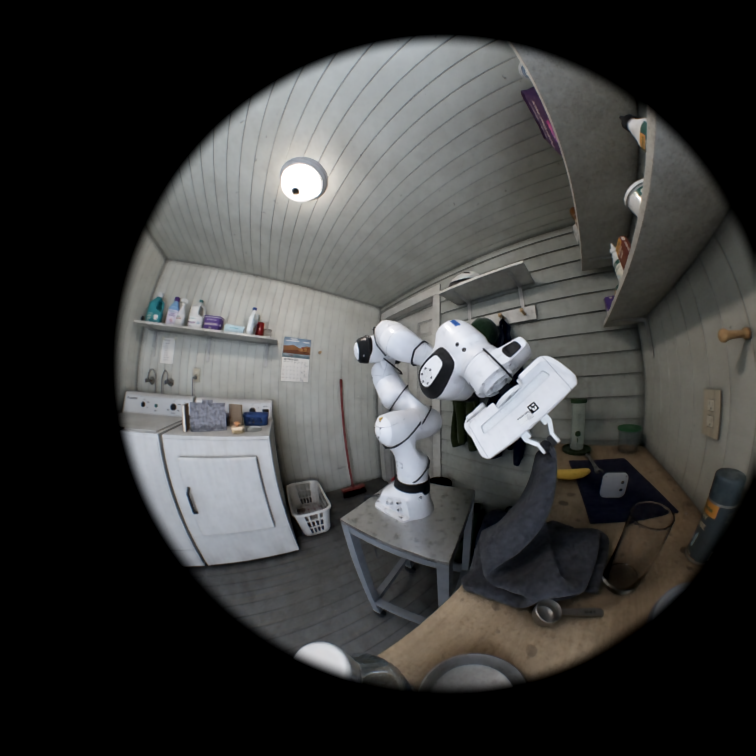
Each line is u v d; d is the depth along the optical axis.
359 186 0.594
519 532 0.186
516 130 0.316
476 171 0.556
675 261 0.164
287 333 1.335
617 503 0.251
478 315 1.234
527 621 0.074
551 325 0.907
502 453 1.035
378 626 0.263
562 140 0.179
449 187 0.660
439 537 0.384
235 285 0.890
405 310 1.862
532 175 0.526
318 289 1.561
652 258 0.194
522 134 0.328
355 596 0.414
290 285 1.332
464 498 0.596
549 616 0.070
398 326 0.526
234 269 0.842
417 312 1.886
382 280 1.570
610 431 0.643
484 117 0.282
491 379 0.290
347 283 1.545
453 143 0.414
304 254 1.009
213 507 0.293
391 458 1.967
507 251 1.097
